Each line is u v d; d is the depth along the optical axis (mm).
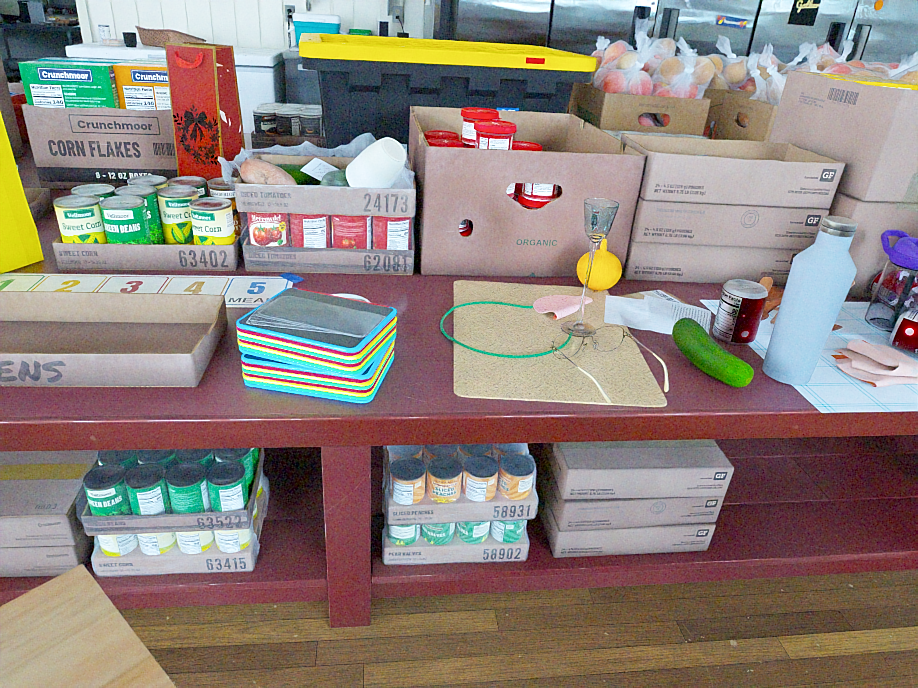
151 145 1524
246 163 1089
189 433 755
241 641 1340
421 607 1445
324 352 767
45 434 734
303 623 1389
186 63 1231
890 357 937
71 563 1249
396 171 1082
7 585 1237
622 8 3994
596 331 1017
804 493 1637
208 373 839
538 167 1110
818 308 842
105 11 4600
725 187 1142
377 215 1117
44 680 294
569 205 1152
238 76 4166
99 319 940
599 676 1319
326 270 1167
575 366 911
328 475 1175
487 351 935
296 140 2078
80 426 734
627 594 1513
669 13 4079
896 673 1361
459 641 1373
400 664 1316
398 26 4865
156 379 796
